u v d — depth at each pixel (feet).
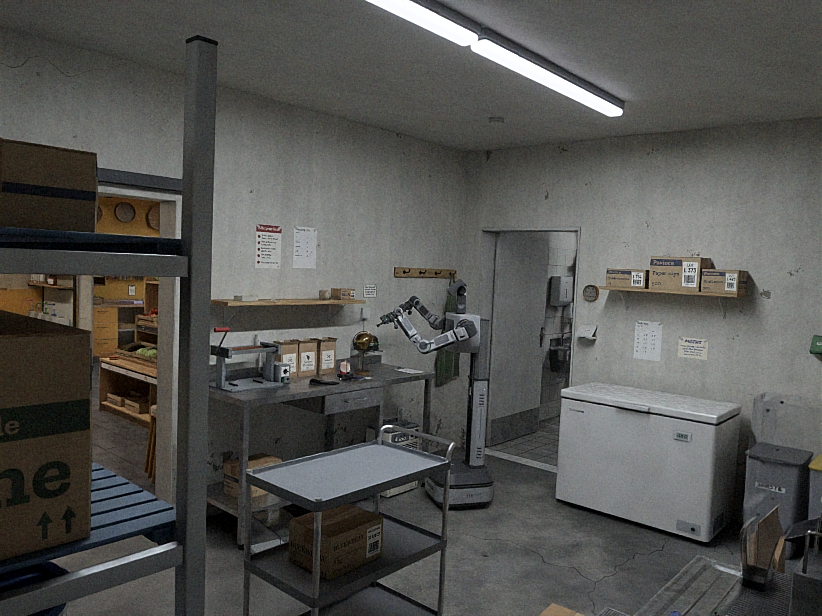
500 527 14.047
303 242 15.310
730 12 8.572
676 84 11.890
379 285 17.357
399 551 8.908
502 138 17.478
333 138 15.765
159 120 12.441
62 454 2.316
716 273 14.413
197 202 2.476
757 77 11.238
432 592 11.078
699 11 8.594
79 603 10.172
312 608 7.429
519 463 18.845
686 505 13.575
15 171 2.339
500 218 19.105
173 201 12.913
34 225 2.406
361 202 16.631
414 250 18.315
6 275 31.552
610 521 14.648
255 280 14.380
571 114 14.511
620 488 14.539
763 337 14.487
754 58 10.290
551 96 13.112
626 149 16.517
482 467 15.411
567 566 12.286
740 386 14.827
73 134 11.284
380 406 14.978
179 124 12.755
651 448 14.054
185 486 2.540
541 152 18.153
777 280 14.277
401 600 9.806
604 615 10.526
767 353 14.439
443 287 19.427
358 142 16.395
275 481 8.165
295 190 15.022
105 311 33.267
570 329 25.699
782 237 14.194
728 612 4.809
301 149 15.061
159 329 13.392
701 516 13.375
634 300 16.459
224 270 13.771
